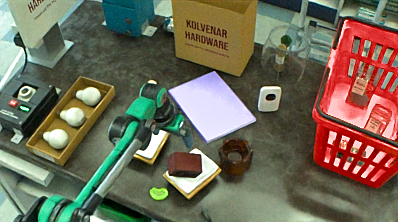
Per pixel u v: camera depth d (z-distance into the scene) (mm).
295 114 1182
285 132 1161
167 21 1406
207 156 1176
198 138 1209
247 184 1112
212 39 1217
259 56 1312
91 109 1332
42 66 1478
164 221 1126
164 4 2813
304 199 1057
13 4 1153
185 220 1101
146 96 781
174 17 1225
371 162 939
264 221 1054
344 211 1016
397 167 892
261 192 1093
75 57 1467
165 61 1375
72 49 1490
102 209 1471
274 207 1066
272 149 1145
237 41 1165
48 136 1260
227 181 1128
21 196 1799
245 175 1125
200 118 1228
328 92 1032
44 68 1471
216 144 1188
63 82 1419
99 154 1251
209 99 1254
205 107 1243
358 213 1004
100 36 1496
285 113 1191
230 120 1204
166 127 867
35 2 1224
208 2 1258
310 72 1244
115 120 751
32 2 1213
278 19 2554
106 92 1353
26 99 1347
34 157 1295
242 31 1124
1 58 2864
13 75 1490
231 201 1099
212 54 1270
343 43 1088
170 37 1426
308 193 1062
